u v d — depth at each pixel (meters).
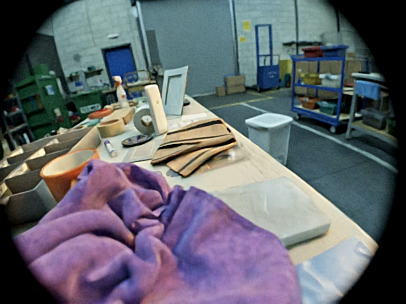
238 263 0.155
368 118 1.620
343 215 0.200
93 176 0.188
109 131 0.646
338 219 0.196
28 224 0.263
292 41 6.230
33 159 0.409
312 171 1.489
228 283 0.143
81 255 0.133
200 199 0.200
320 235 0.183
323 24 6.286
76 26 4.918
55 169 0.248
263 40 6.218
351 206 1.067
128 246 0.191
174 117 0.791
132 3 4.825
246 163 0.347
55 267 0.120
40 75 3.138
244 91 5.847
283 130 1.463
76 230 0.156
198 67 6.170
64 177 0.204
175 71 0.830
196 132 0.458
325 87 2.006
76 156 0.271
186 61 6.015
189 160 0.362
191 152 0.390
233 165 0.348
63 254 0.131
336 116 1.946
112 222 0.173
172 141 0.447
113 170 0.213
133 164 0.249
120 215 0.211
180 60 5.965
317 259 0.151
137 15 5.124
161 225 0.197
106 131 0.644
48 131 3.475
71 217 0.161
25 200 0.250
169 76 0.867
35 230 0.145
